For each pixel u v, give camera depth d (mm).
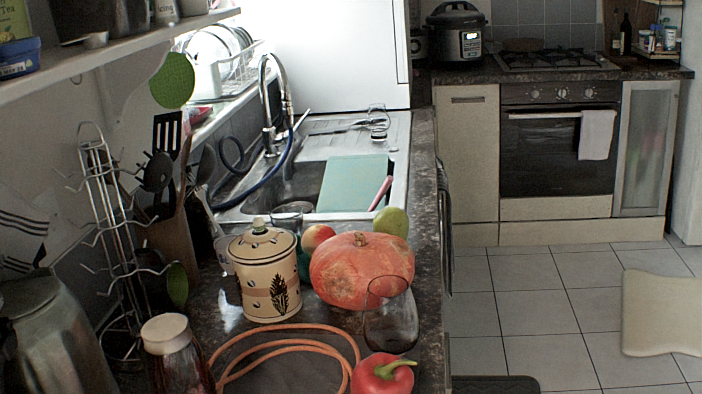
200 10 1066
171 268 966
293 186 1698
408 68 2115
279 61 1501
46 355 597
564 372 1995
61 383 612
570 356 2072
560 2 2957
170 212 1041
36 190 809
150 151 1190
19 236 650
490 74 2589
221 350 860
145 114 1169
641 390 1845
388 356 725
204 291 1038
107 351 880
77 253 900
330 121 2066
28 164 792
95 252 955
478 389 1958
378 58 2034
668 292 2302
